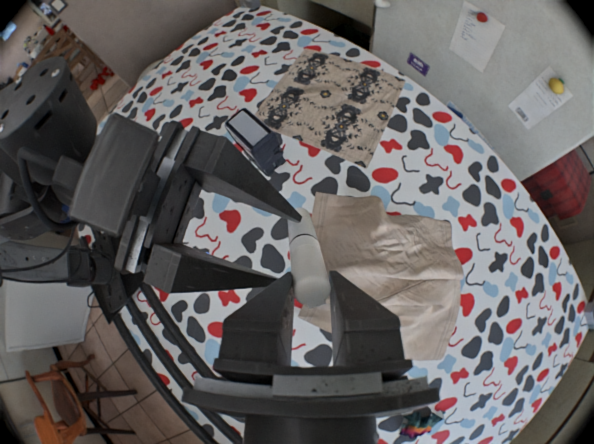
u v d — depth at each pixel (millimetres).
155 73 617
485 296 378
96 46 846
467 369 355
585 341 367
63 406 761
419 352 371
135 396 1181
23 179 59
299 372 80
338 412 68
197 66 586
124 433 1045
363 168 459
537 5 128
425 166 442
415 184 439
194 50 608
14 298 688
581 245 693
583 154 508
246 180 155
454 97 504
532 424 344
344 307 111
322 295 161
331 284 163
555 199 576
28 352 954
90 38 769
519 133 386
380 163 456
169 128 130
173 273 127
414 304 356
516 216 392
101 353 1272
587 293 493
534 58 222
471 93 443
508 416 300
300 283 157
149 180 117
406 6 382
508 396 315
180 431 1101
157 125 560
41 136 69
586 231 654
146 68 1195
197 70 581
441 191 429
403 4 383
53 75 62
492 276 382
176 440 1088
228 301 447
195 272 137
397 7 404
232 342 94
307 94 508
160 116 565
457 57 396
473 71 388
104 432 918
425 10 353
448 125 451
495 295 374
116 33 881
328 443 63
